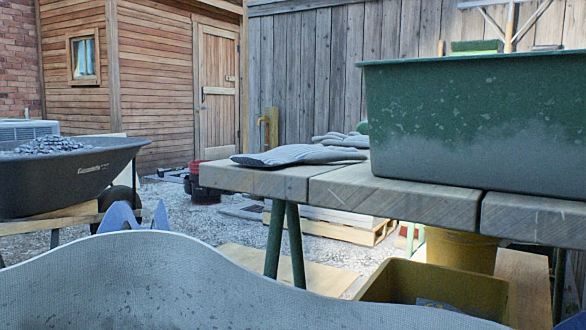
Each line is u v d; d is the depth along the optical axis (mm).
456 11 2588
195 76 5448
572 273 2146
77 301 691
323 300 582
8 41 4930
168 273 727
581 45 2255
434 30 2673
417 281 1122
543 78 394
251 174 572
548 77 392
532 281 1352
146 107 4830
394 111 487
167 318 746
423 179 482
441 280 1090
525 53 389
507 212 391
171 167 5240
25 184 1573
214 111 5853
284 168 586
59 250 652
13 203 1592
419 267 1118
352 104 3048
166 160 5159
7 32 4918
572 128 388
